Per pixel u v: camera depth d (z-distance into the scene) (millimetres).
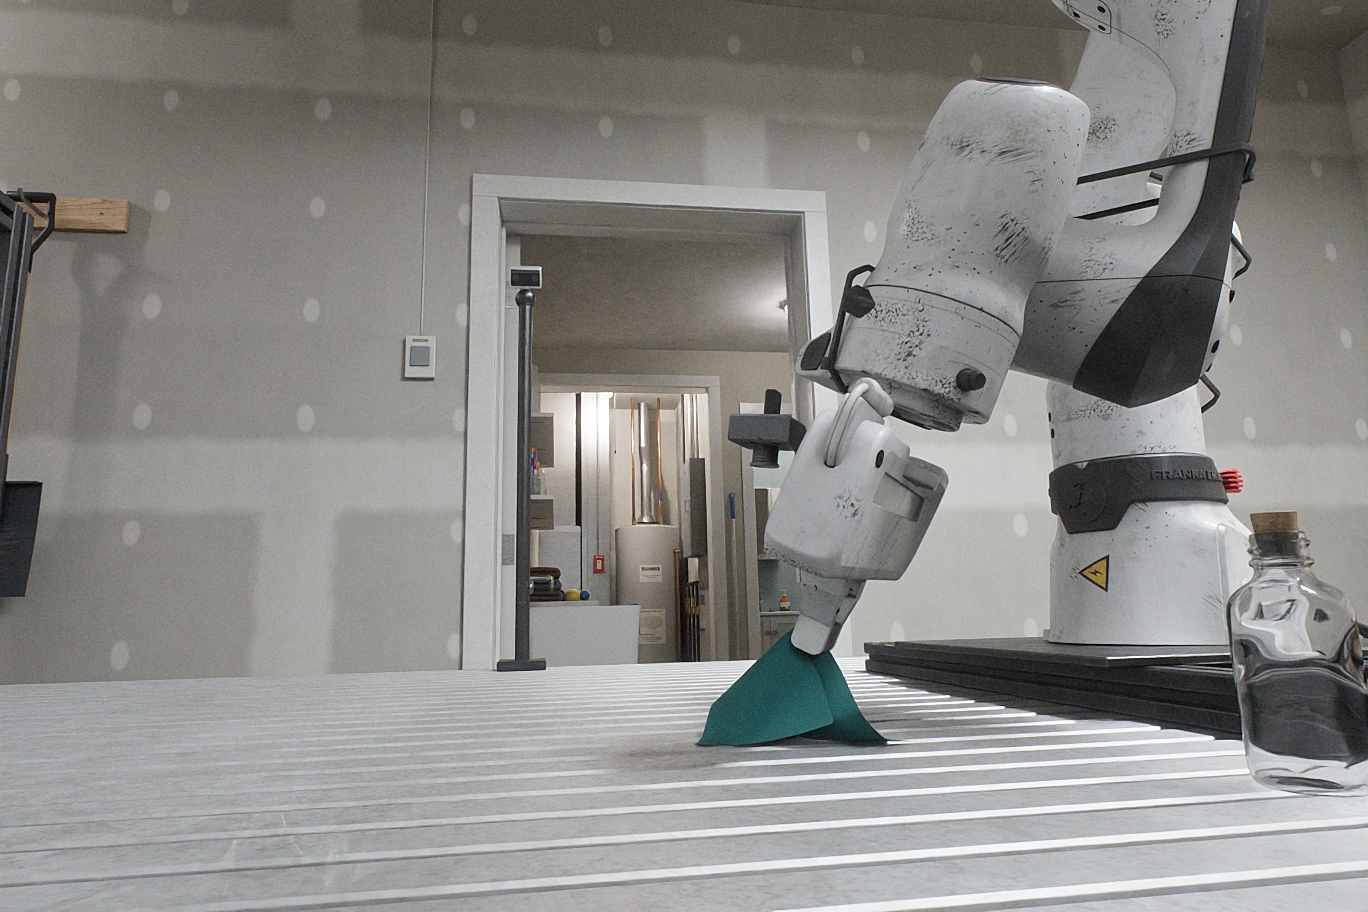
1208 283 433
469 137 2422
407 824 282
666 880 222
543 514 3940
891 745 413
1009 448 2487
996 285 410
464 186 2393
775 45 2621
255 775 377
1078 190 628
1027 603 2408
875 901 196
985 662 653
